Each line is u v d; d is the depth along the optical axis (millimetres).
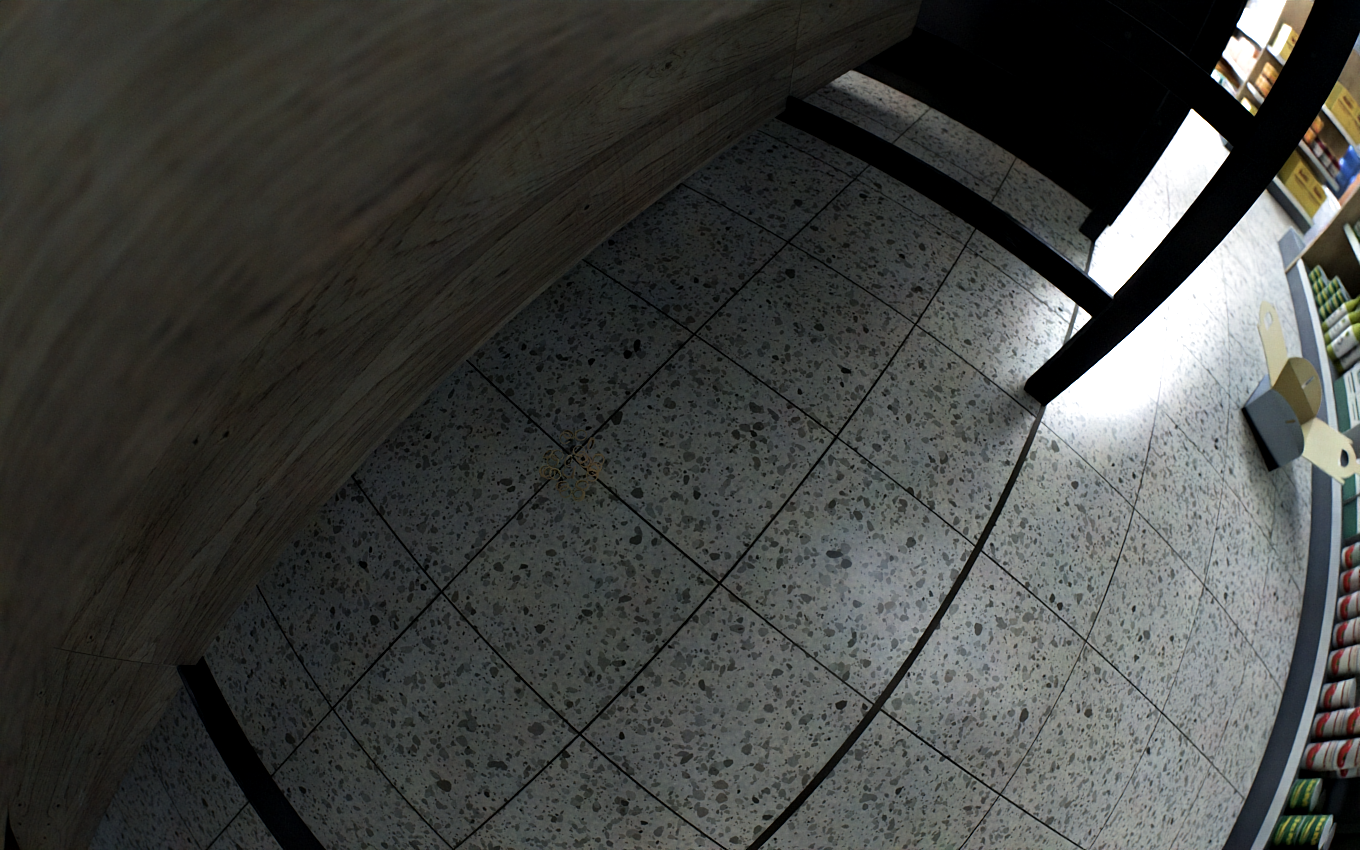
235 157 92
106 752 291
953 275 917
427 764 599
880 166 718
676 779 590
